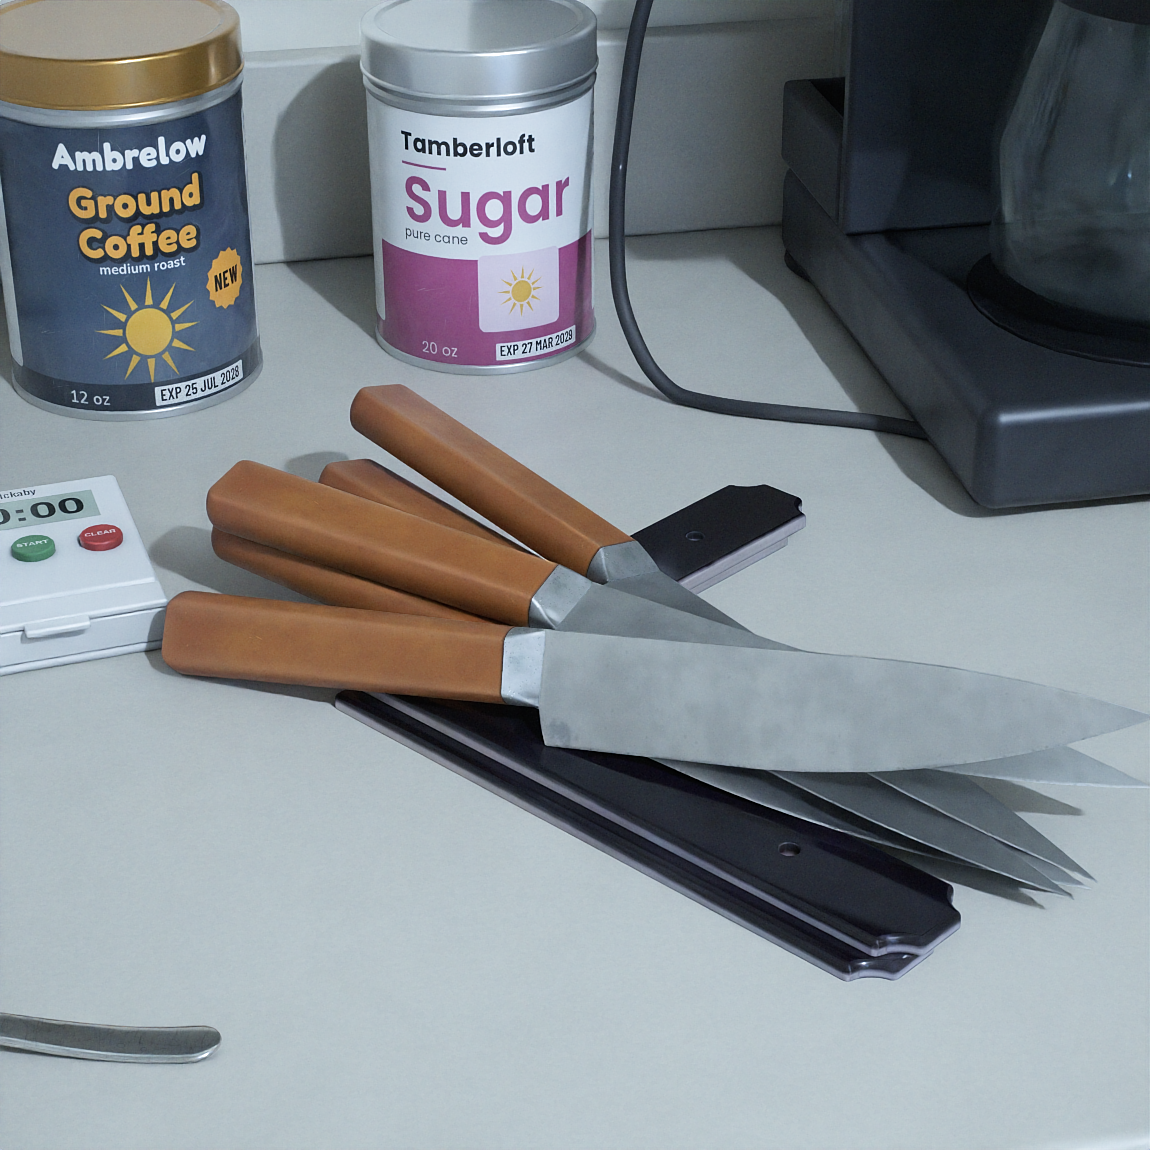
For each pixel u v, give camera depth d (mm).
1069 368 862
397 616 735
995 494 847
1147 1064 608
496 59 911
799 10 1088
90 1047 611
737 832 679
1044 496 852
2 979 640
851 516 865
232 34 903
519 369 973
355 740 739
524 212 944
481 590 743
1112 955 647
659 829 681
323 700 759
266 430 929
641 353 943
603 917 662
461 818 703
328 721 749
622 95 924
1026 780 679
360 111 1050
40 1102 598
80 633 774
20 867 683
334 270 1069
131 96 877
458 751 725
